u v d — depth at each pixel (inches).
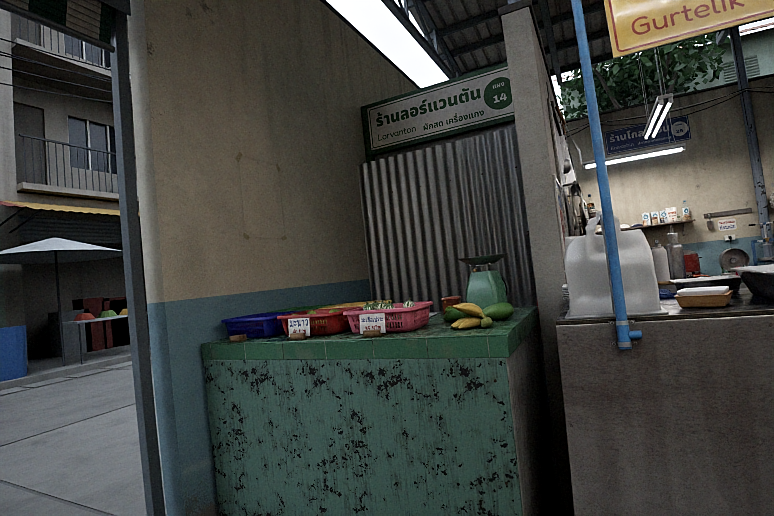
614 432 43.35
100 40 63.65
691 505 39.67
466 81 121.63
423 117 127.57
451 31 238.68
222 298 78.67
